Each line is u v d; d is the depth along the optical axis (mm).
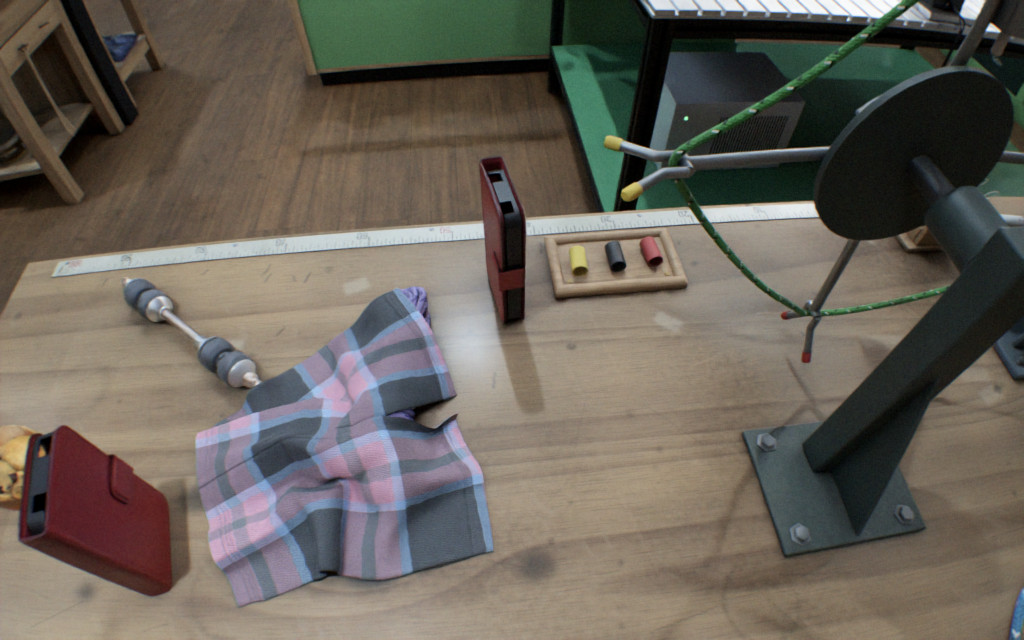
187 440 483
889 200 362
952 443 484
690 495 458
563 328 564
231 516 439
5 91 1604
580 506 452
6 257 1873
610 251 603
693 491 460
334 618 397
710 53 1770
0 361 530
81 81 2108
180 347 545
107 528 344
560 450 482
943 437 488
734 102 1583
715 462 476
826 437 438
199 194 2068
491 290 595
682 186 342
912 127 311
